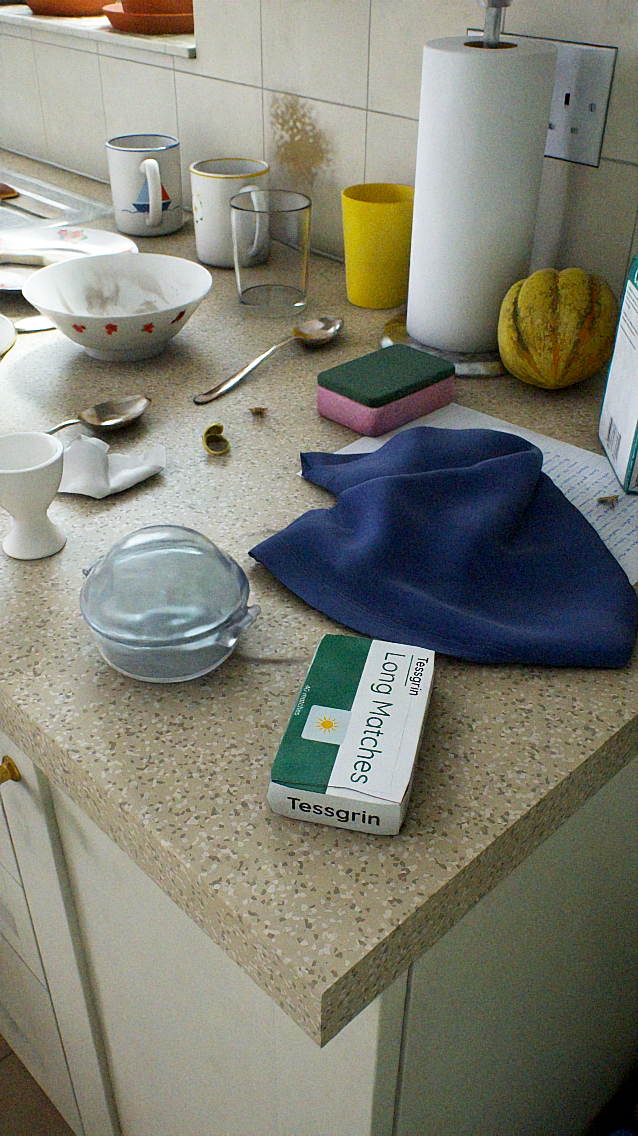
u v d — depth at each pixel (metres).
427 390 0.761
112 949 0.721
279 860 0.428
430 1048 0.499
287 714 0.502
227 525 0.645
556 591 0.584
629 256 0.834
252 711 0.503
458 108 0.744
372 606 0.568
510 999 0.562
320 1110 0.530
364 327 0.925
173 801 0.454
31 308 0.956
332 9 0.954
